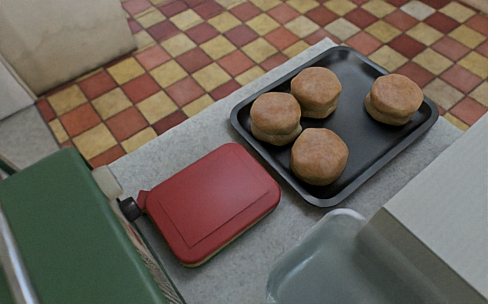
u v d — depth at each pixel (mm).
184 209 349
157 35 1754
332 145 366
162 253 352
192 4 1903
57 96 1520
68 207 222
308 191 386
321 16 1823
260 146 404
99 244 208
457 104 1460
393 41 1699
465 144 323
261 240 359
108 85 1554
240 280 336
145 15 1853
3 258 164
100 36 1512
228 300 326
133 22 1819
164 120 1434
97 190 232
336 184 392
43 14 1295
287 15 1833
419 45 1679
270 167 409
